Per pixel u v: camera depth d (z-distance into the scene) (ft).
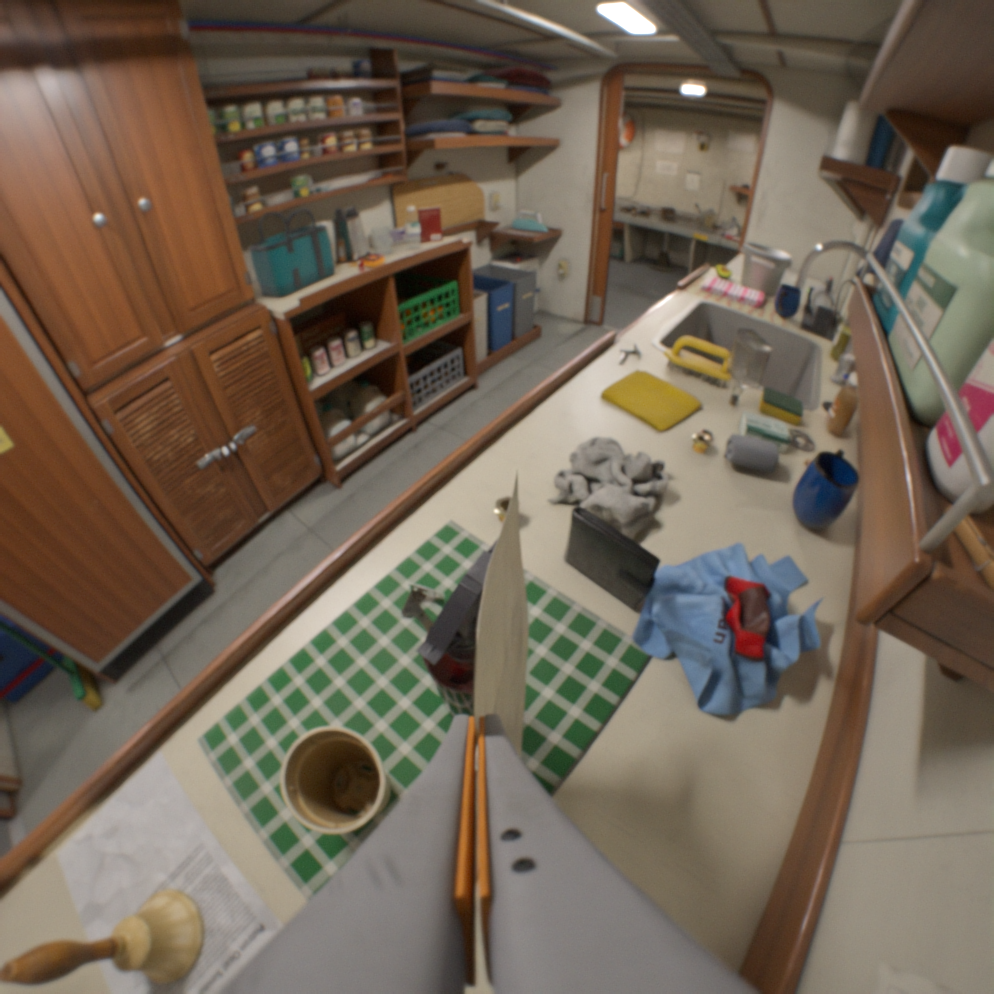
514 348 9.047
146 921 0.664
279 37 3.127
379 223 6.561
